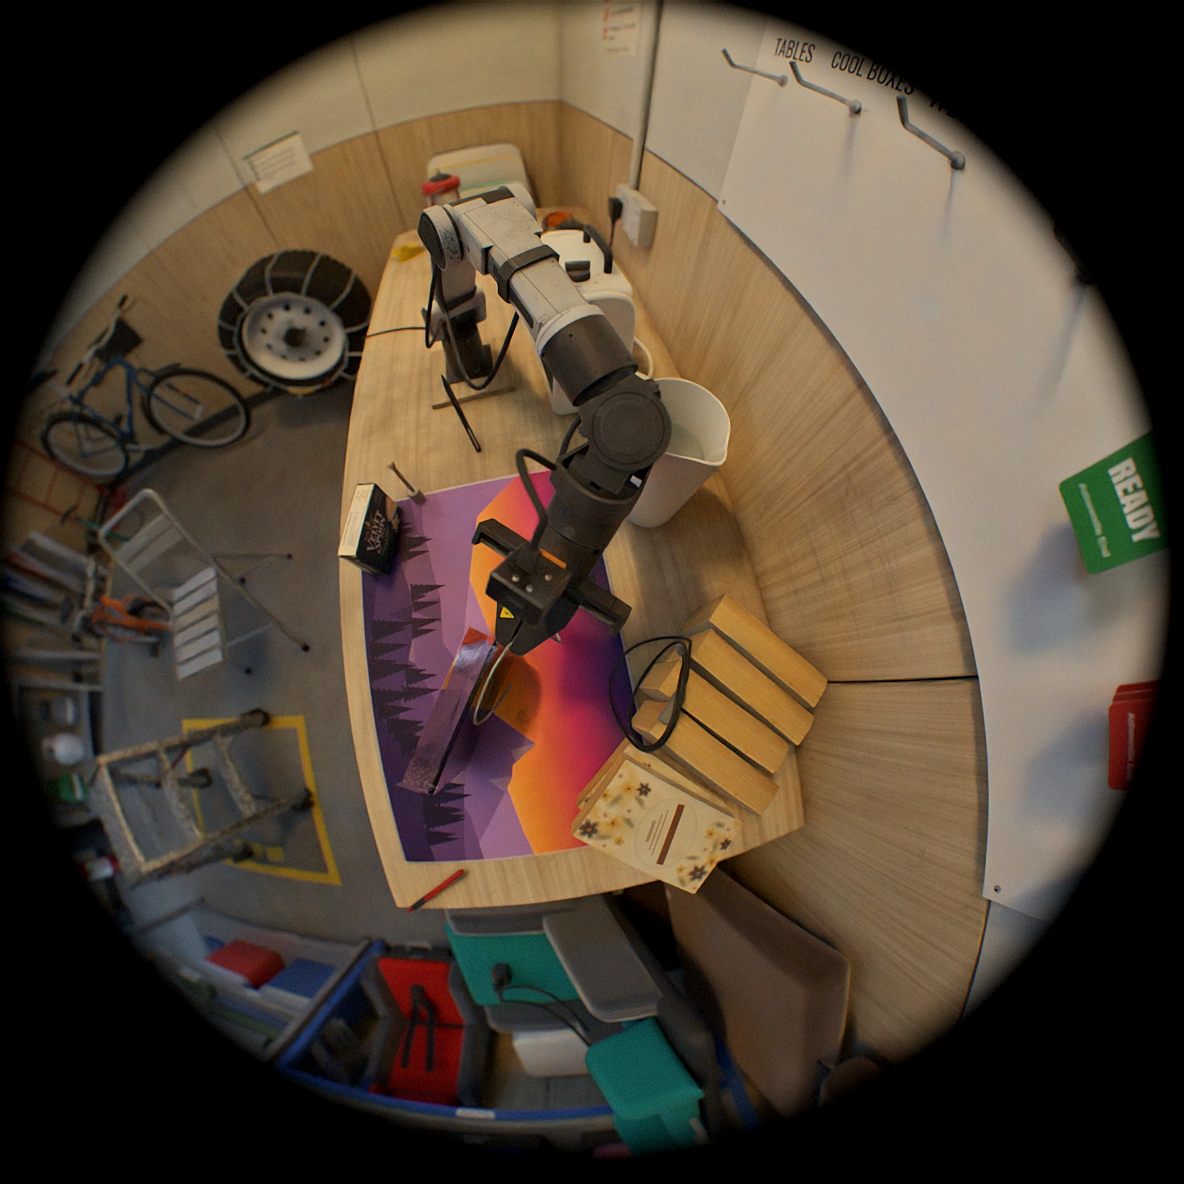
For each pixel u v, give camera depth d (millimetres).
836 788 354
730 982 367
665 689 367
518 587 223
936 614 216
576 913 553
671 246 482
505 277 214
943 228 102
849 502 303
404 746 435
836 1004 189
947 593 203
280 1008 427
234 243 760
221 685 1236
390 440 565
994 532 148
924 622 229
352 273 978
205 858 716
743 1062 273
